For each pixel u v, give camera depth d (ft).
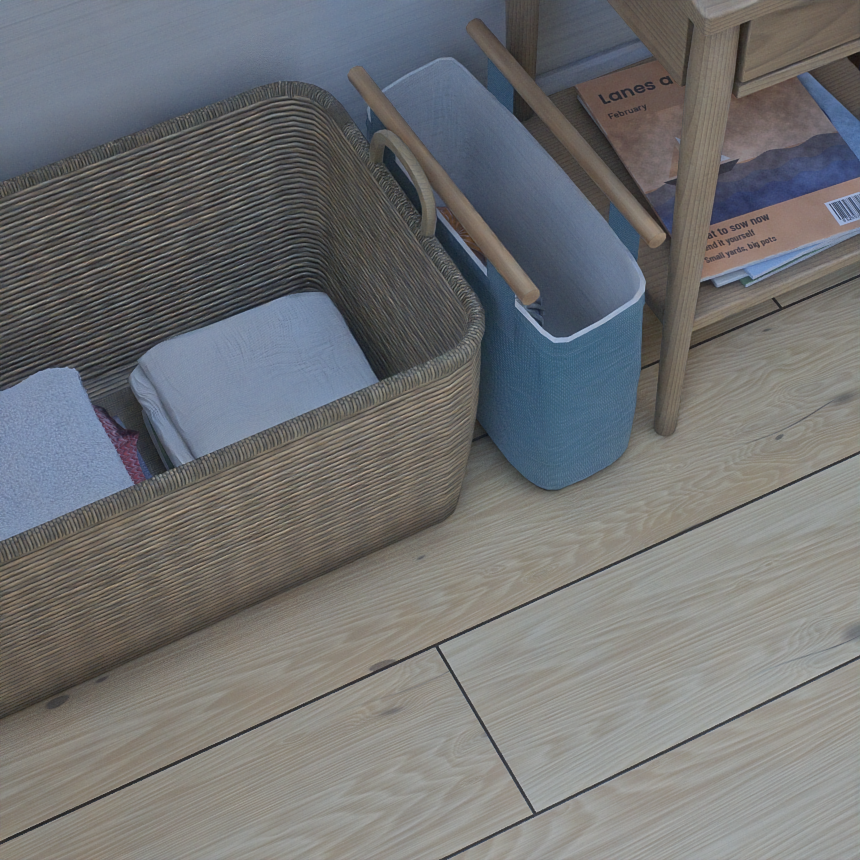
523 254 6.302
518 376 5.659
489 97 5.999
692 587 5.840
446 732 5.565
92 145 5.877
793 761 5.485
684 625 5.761
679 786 5.446
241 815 5.424
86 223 5.880
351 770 5.500
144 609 5.462
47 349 6.160
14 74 5.532
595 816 5.397
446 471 5.685
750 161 6.043
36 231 5.806
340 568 5.909
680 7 4.695
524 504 6.035
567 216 5.828
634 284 5.536
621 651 5.713
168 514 5.126
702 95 4.936
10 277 5.886
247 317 6.161
